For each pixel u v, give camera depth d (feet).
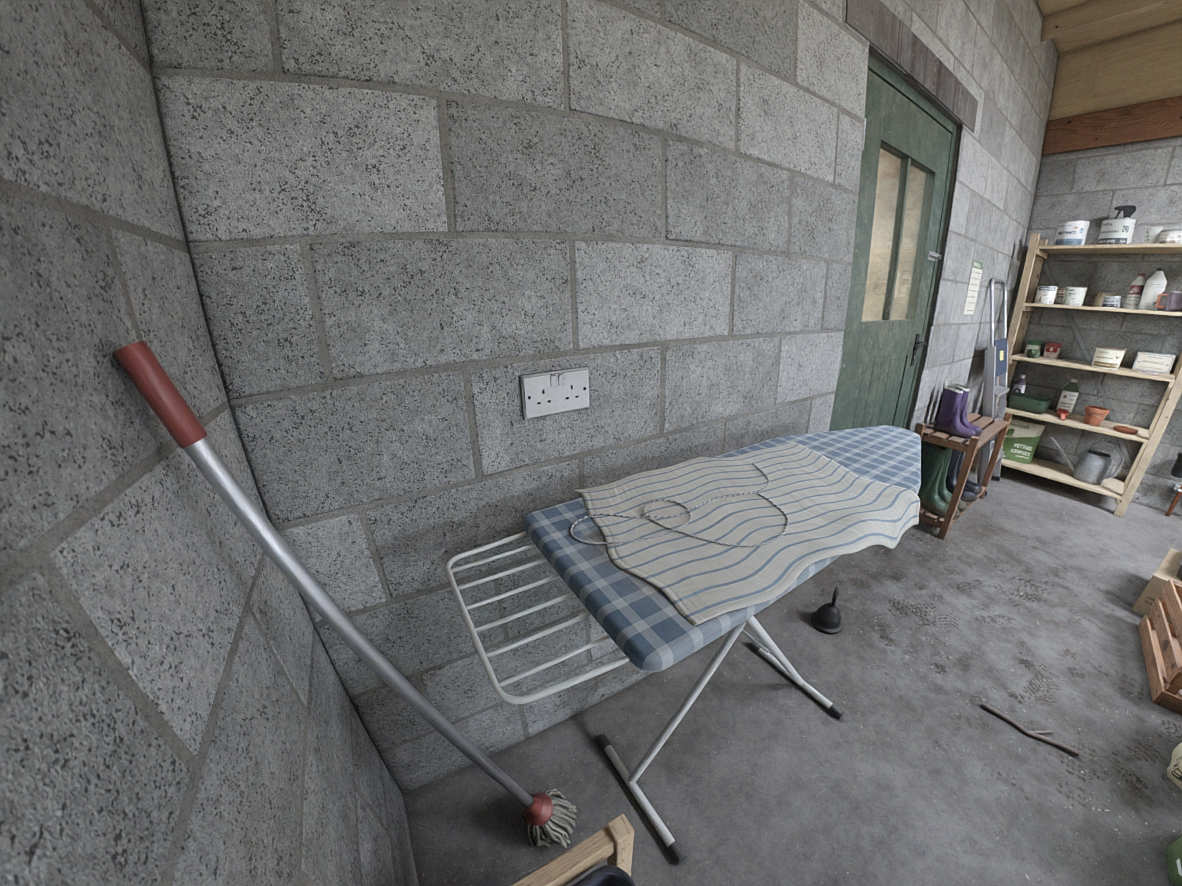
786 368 3.810
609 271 2.551
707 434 3.488
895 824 2.605
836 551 1.833
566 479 2.879
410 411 2.198
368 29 1.513
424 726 2.904
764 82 2.684
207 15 1.220
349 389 1.997
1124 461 6.729
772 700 3.837
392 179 1.789
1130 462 6.631
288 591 1.957
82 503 0.712
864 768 3.057
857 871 2.360
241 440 1.816
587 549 1.986
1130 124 5.507
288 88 1.449
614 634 1.497
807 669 4.152
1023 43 5.015
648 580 1.733
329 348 1.889
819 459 2.875
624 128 2.290
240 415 1.757
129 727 0.668
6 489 0.535
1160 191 5.472
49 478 0.633
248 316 1.657
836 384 4.421
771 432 3.985
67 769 0.505
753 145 2.813
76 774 0.518
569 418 2.739
